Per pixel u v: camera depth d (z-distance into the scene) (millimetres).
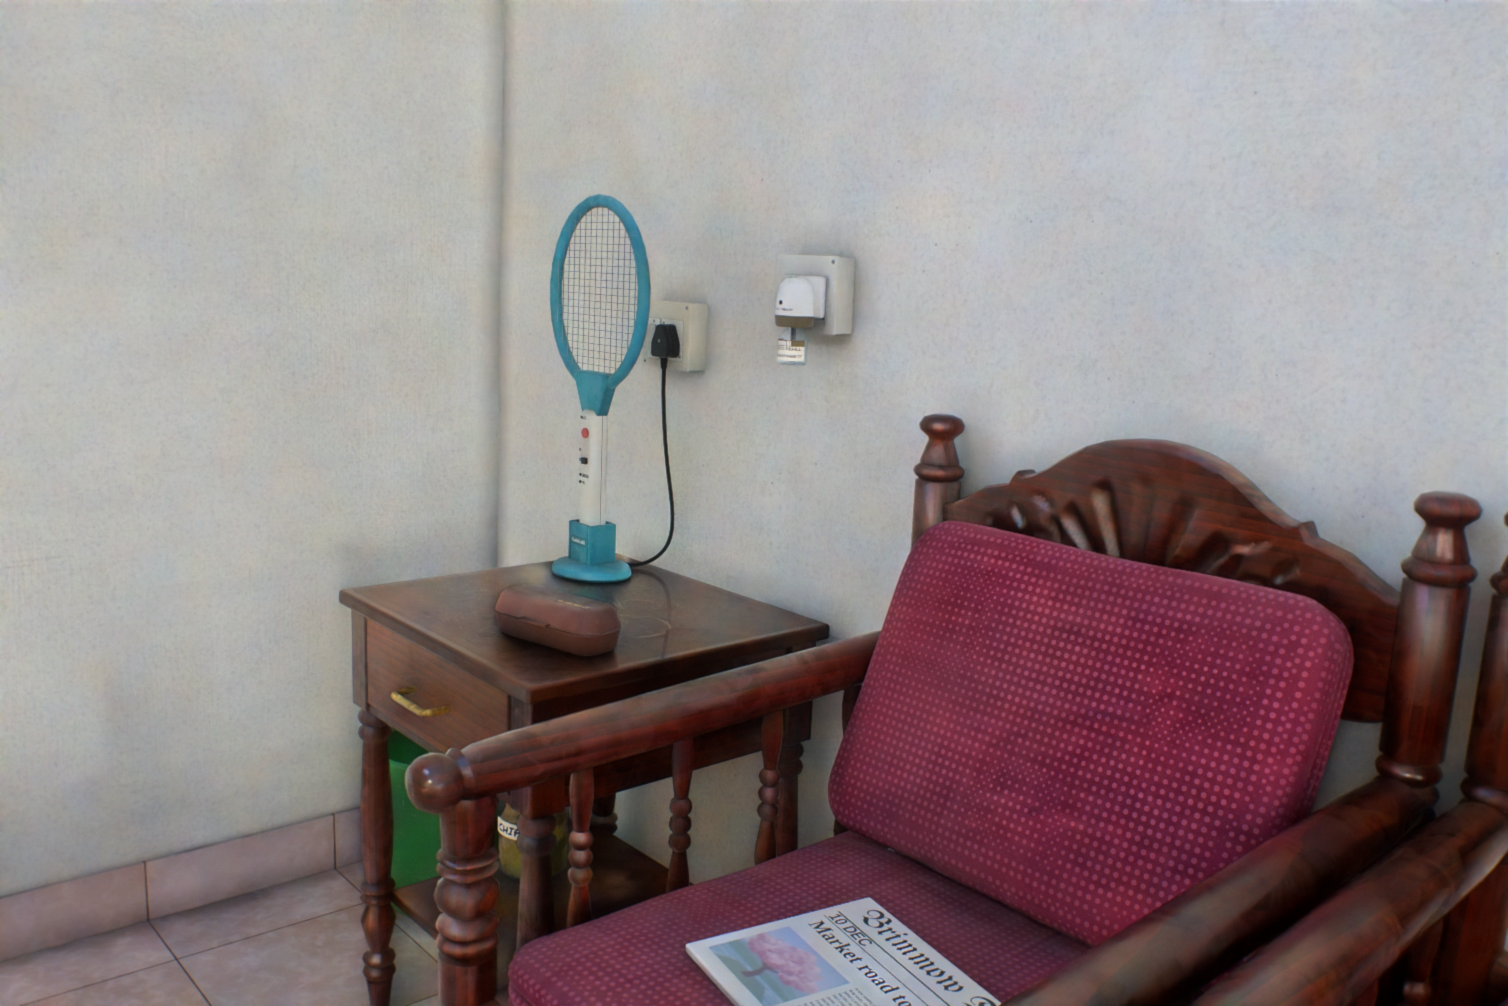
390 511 2099
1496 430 1016
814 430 1616
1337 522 1122
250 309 1891
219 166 1826
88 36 1682
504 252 2147
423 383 2101
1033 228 1339
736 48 1665
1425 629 997
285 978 1793
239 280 1873
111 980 1761
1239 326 1176
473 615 1543
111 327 1764
